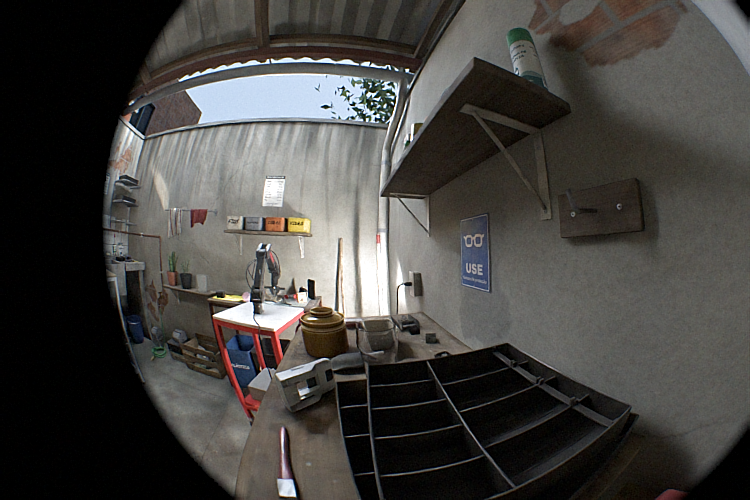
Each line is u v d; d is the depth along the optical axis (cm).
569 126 33.2
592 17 23.3
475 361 37.0
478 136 43.4
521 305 43.3
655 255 20.7
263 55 73.4
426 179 72.2
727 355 7.9
